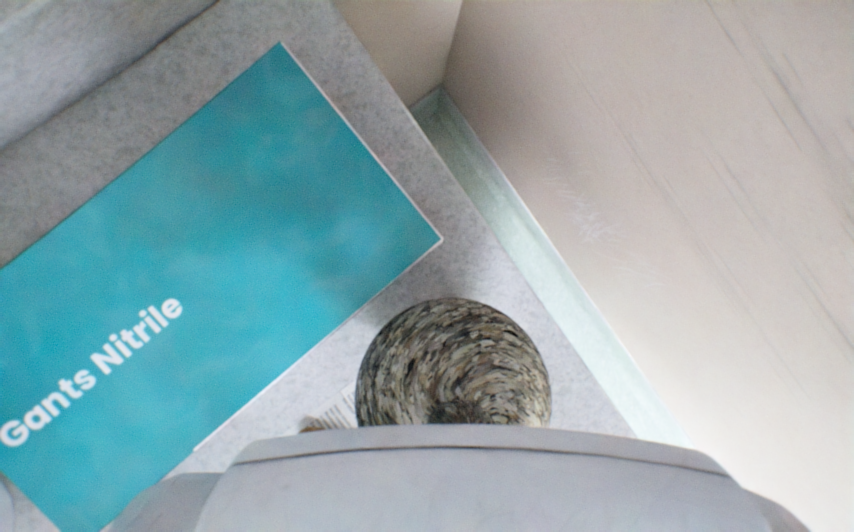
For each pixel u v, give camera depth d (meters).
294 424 0.342
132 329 0.273
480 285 0.342
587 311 1.250
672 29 0.379
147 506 0.174
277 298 0.275
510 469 0.064
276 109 0.269
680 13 0.363
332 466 0.066
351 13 0.513
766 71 0.331
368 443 0.069
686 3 0.353
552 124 0.694
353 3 0.496
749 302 0.535
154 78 0.326
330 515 0.061
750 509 0.063
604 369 1.276
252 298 0.275
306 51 0.329
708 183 0.461
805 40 0.296
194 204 0.271
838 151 0.324
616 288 0.922
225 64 0.327
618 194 0.648
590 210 0.778
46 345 0.272
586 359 1.272
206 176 0.270
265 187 0.272
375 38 0.616
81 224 0.269
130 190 0.269
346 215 0.274
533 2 0.534
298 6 0.327
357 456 0.067
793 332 0.501
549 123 0.702
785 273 0.449
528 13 0.558
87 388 0.274
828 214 0.363
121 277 0.271
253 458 0.069
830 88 0.301
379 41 0.633
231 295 0.274
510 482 0.063
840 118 0.308
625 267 0.804
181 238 0.271
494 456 0.066
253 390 0.278
